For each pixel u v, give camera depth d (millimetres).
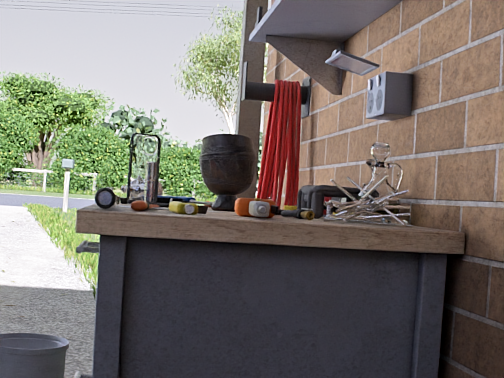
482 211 1169
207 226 1154
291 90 2451
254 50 3059
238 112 3056
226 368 1193
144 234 1140
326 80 2075
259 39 2115
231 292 1196
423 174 1430
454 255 1263
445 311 1281
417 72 1495
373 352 1227
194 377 1185
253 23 3060
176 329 1183
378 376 1228
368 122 1803
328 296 1218
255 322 1200
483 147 1181
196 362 1186
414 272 1239
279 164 2403
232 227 1159
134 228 1138
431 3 1439
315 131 2346
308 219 1369
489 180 1153
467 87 1255
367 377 1225
